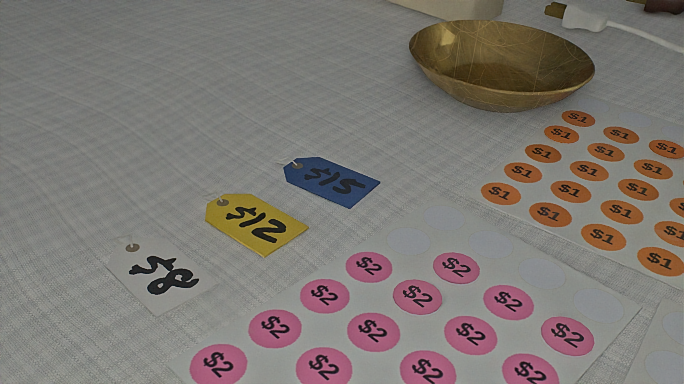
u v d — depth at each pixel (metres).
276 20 0.494
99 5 0.499
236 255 0.274
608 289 0.266
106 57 0.424
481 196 0.316
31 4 0.493
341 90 0.405
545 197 0.318
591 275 0.276
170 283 0.254
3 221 0.281
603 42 0.495
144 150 0.336
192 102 0.381
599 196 0.321
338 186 0.315
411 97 0.402
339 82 0.414
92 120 0.358
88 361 0.223
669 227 0.304
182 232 0.284
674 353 0.240
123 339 0.232
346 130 0.365
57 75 0.399
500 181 0.327
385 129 0.368
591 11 0.501
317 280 0.261
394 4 0.538
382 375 0.224
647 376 0.231
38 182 0.306
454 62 0.431
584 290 0.265
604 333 0.246
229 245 0.279
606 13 0.500
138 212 0.294
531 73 0.425
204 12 0.499
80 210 0.291
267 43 0.458
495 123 0.381
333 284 0.260
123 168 0.322
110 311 0.243
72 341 0.230
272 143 0.349
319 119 0.373
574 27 0.506
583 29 0.516
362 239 0.287
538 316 0.252
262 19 0.494
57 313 0.240
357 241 0.286
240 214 0.293
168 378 0.219
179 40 0.453
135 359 0.225
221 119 0.367
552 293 0.263
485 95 0.363
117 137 0.345
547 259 0.280
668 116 0.401
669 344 0.244
